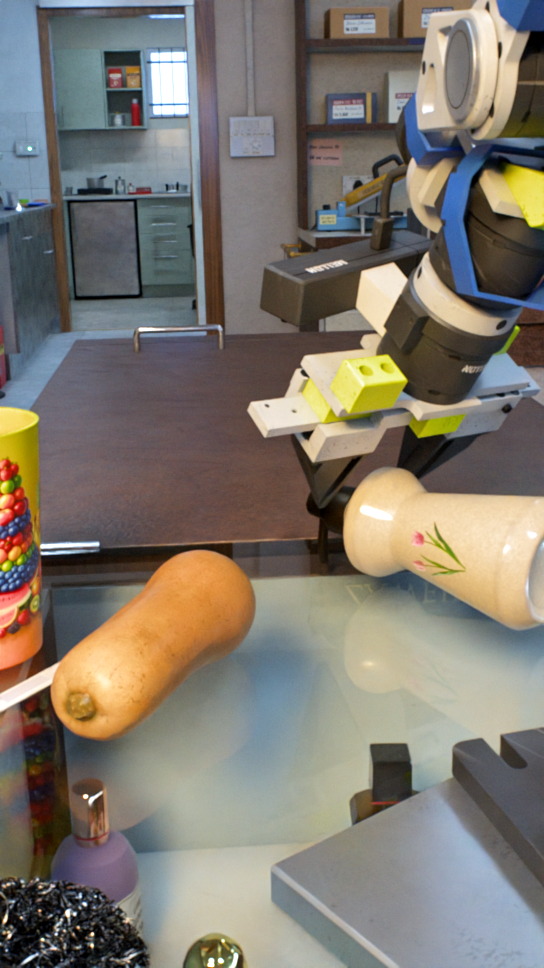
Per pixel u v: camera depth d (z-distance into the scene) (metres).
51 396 1.237
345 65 3.799
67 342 7.255
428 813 0.400
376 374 0.546
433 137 0.543
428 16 3.606
